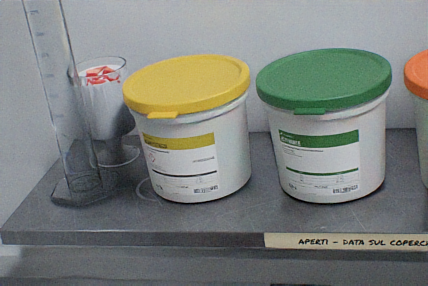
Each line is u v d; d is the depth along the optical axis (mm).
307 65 902
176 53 1043
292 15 986
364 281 1106
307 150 852
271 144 1023
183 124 872
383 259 1089
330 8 971
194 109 857
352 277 1108
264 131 1064
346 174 860
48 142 1149
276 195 912
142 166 1020
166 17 1024
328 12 974
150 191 960
